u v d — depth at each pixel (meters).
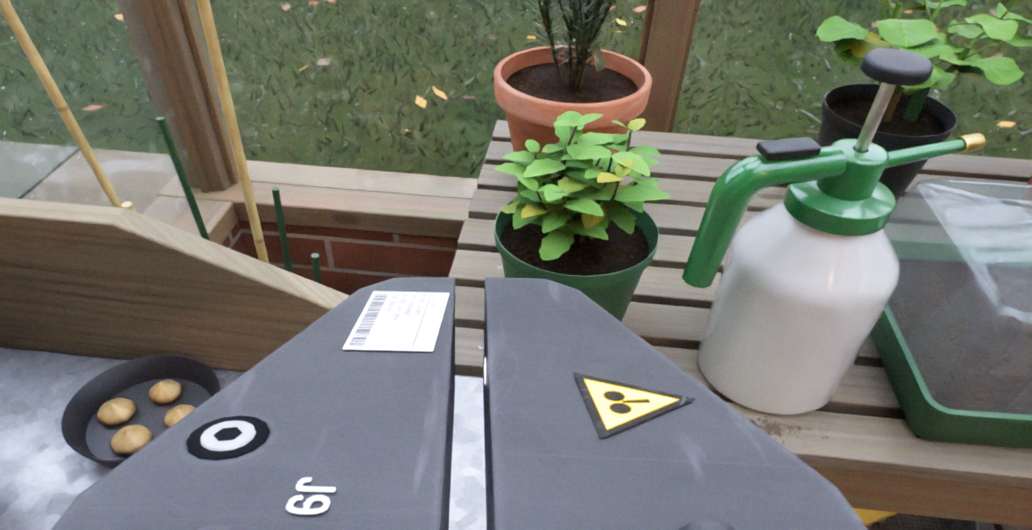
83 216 0.429
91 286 0.465
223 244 1.144
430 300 0.115
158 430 0.466
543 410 0.087
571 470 0.076
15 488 0.435
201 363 0.489
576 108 0.711
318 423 0.083
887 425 0.586
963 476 0.559
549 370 0.096
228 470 0.075
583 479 0.075
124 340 0.501
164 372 0.499
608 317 0.112
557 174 0.575
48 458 0.452
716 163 0.904
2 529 0.414
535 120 0.732
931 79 0.698
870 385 0.619
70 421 0.454
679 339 0.658
